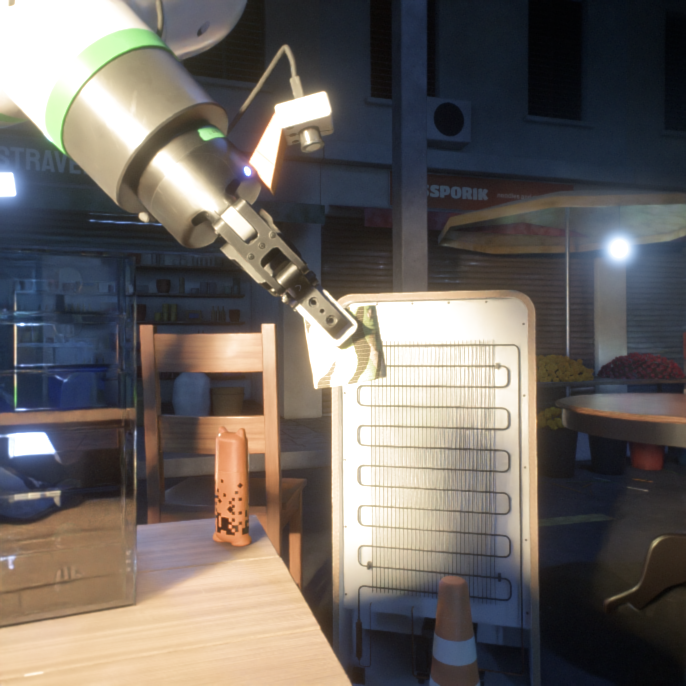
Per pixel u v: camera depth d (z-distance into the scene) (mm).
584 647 1960
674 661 1882
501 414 1634
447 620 1285
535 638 1572
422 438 1666
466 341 1637
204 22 491
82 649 379
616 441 4477
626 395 2522
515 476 1625
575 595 2358
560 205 4622
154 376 1919
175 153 391
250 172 408
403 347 1700
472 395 1653
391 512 1687
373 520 1720
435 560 1677
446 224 5574
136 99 381
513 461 1626
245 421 1899
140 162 394
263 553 546
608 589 2417
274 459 1897
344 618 1756
